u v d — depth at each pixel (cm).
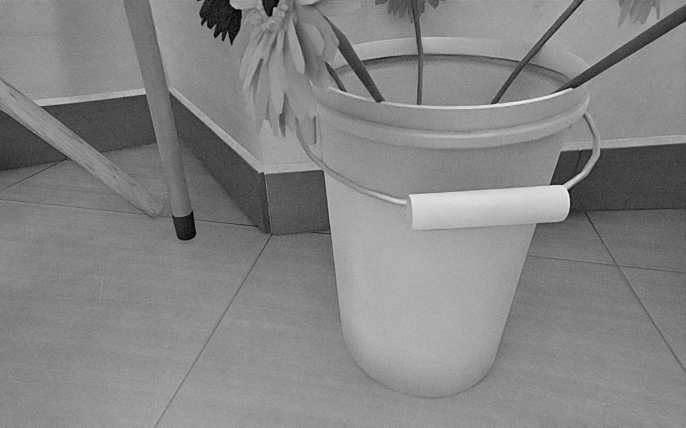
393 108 23.3
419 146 23.4
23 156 72.9
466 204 22.3
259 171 52.2
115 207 62.8
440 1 47.0
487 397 35.7
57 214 61.2
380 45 39.1
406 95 41.4
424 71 40.6
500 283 30.6
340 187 29.6
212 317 43.7
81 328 43.2
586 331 41.9
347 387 36.4
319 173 52.8
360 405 35.0
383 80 40.3
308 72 15.1
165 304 45.5
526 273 49.1
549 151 26.3
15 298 47.2
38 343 41.9
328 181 31.8
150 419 34.7
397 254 28.5
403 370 34.2
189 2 58.7
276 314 43.8
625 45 22.1
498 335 35.3
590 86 53.2
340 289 36.6
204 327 42.6
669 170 57.6
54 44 71.1
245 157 55.5
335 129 27.5
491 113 22.6
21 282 49.3
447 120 22.8
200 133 70.3
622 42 51.2
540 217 22.8
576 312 44.0
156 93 47.0
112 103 77.2
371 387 36.4
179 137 85.1
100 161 52.5
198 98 68.9
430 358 32.9
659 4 33.1
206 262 51.5
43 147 73.9
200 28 58.0
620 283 47.7
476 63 39.2
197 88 67.7
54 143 49.5
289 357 39.2
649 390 36.8
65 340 42.0
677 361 39.3
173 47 72.6
